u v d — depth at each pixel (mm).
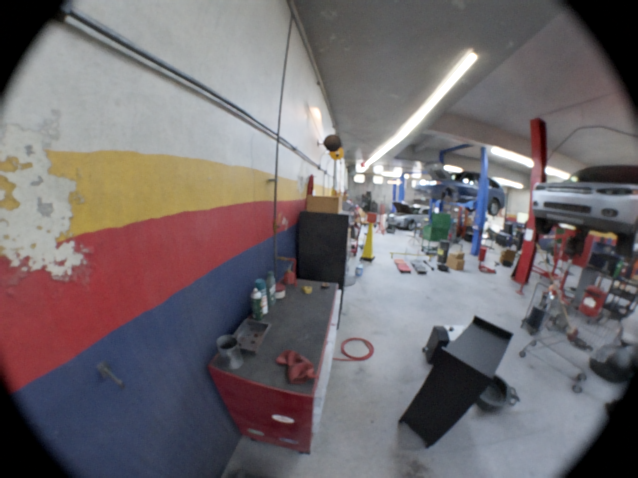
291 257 2207
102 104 236
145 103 362
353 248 5867
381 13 1154
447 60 1638
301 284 1644
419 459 731
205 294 806
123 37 190
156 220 519
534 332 1626
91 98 204
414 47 1600
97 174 281
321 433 1070
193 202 700
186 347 642
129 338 379
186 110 542
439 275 4371
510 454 514
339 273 2282
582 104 1413
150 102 378
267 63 1029
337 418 1220
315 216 2192
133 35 223
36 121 115
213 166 791
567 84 1283
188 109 550
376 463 769
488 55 1217
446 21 1006
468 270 4623
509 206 10385
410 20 1156
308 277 2361
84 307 252
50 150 155
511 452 523
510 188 10115
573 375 805
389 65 2169
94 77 189
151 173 468
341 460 822
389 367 1807
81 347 222
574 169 3531
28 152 117
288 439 780
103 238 322
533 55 1224
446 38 1248
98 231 305
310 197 2212
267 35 900
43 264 164
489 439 688
